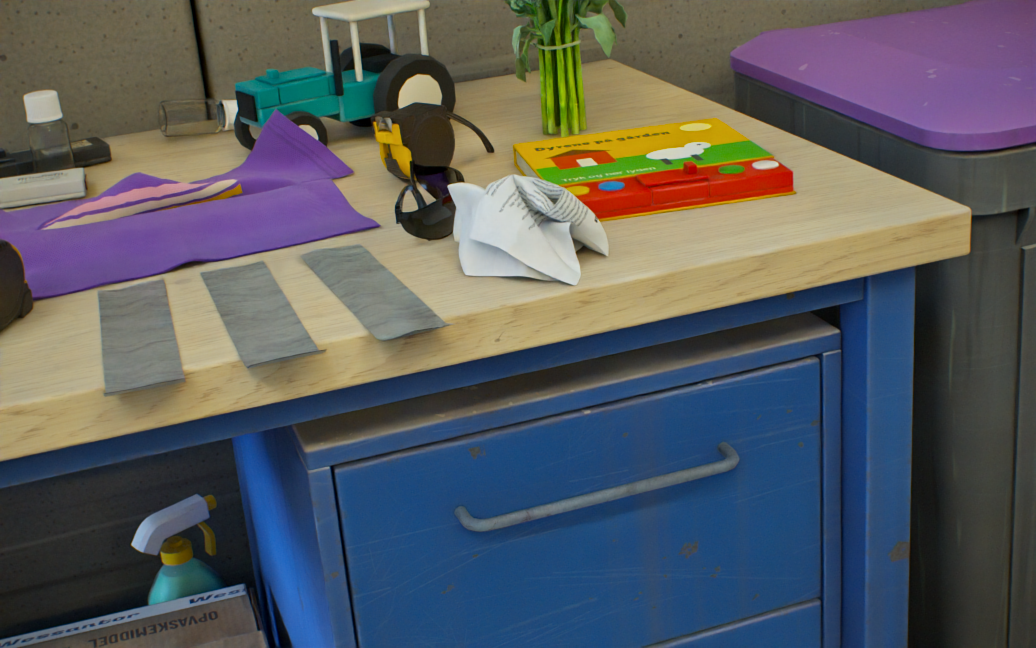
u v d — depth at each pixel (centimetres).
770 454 122.3
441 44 169.4
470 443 112.2
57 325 105.0
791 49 154.5
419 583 114.7
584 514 117.9
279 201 125.1
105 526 174.5
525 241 105.2
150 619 151.8
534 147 132.6
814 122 147.3
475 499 114.0
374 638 114.9
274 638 164.5
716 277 107.1
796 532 126.0
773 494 123.8
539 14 136.9
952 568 147.2
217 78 162.0
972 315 134.3
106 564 176.1
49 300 110.2
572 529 118.0
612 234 114.0
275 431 123.2
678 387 118.0
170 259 115.6
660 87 160.2
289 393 98.6
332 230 119.9
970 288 133.2
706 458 120.2
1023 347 136.0
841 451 125.4
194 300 107.6
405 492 111.6
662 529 121.0
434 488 112.4
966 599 147.9
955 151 127.7
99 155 147.6
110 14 155.9
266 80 140.7
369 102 145.2
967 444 140.2
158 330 101.8
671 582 123.1
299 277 110.5
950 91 130.8
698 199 118.4
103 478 172.5
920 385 142.9
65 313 107.2
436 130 130.7
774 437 121.9
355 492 110.2
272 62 163.5
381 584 113.5
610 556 120.1
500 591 117.5
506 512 115.3
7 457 93.4
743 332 122.0
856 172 124.3
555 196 108.9
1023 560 146.2
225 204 125.0
